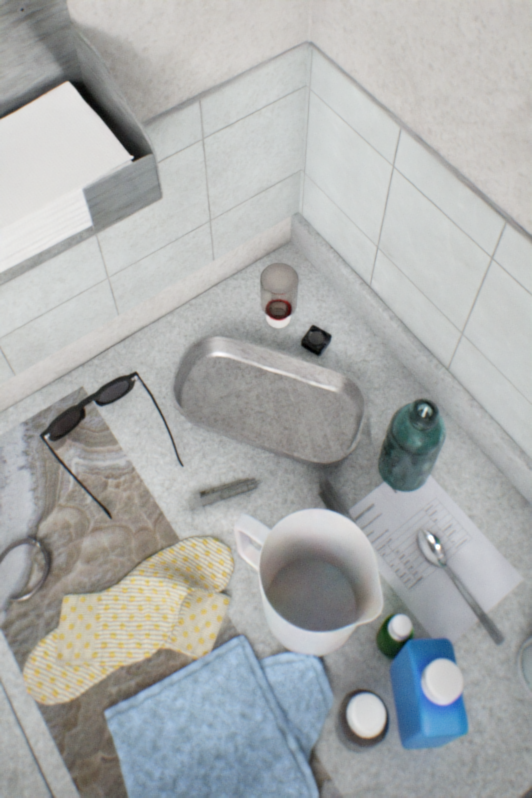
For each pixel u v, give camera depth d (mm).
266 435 1025
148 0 737
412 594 912
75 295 975
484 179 766
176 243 1027
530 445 926
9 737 841
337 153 978
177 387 1042
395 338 1060
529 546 940
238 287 1156
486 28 667
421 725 719
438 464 999
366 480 989
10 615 908
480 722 839
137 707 845
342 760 822
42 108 717
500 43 662
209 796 783
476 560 932
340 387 1051
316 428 1029
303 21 885
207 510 973
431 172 829
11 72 697
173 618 893
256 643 887
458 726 717
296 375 1069
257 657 879
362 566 845
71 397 1061
